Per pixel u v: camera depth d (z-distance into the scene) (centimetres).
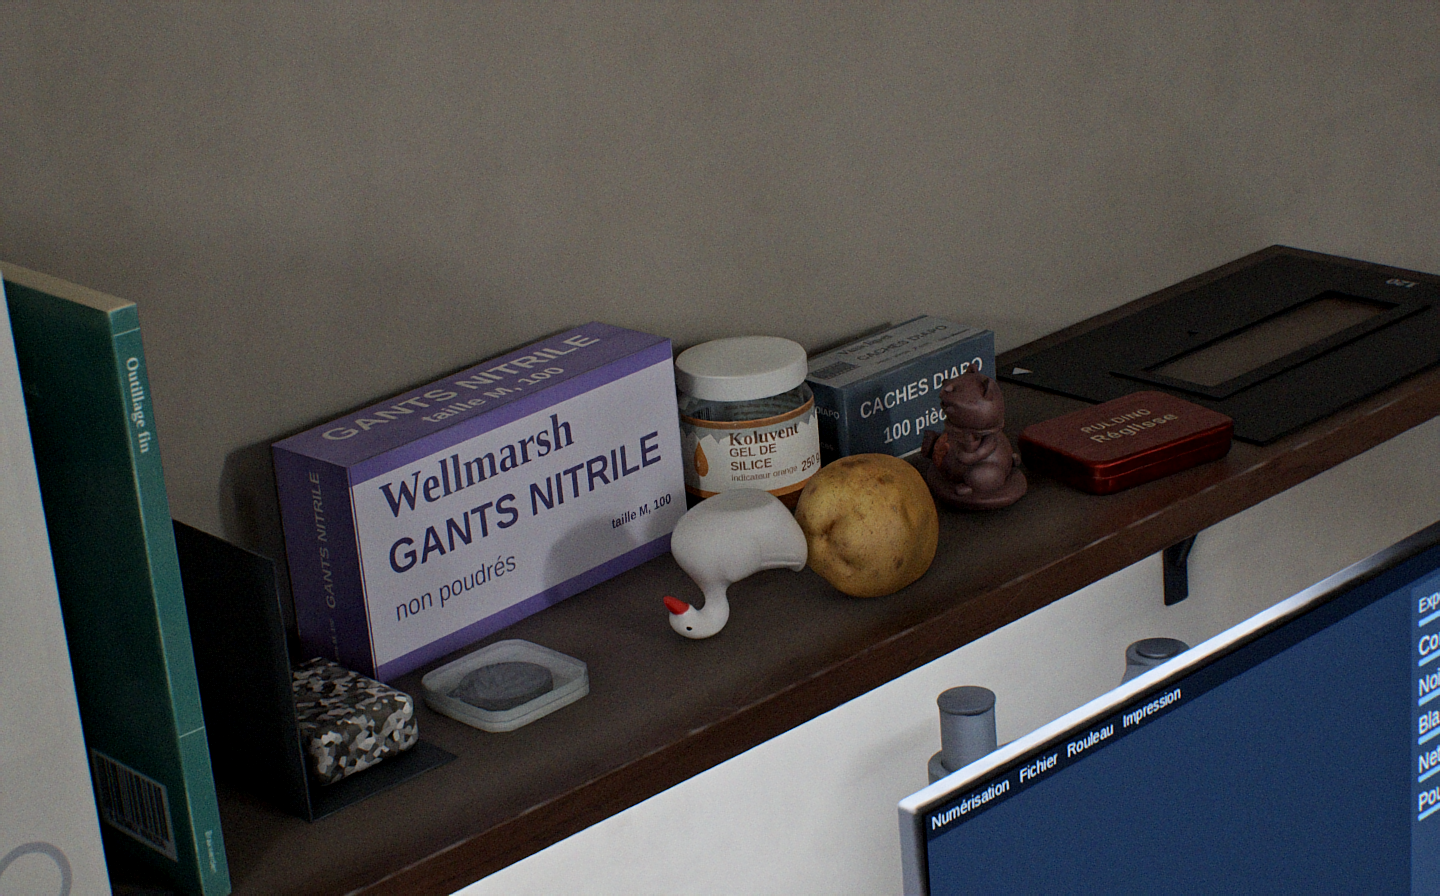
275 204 148.6
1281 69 202.2
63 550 127.7
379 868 129.7
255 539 152.0
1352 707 177.1
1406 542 179.0
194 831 126.5
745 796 181.0
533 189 159.7
